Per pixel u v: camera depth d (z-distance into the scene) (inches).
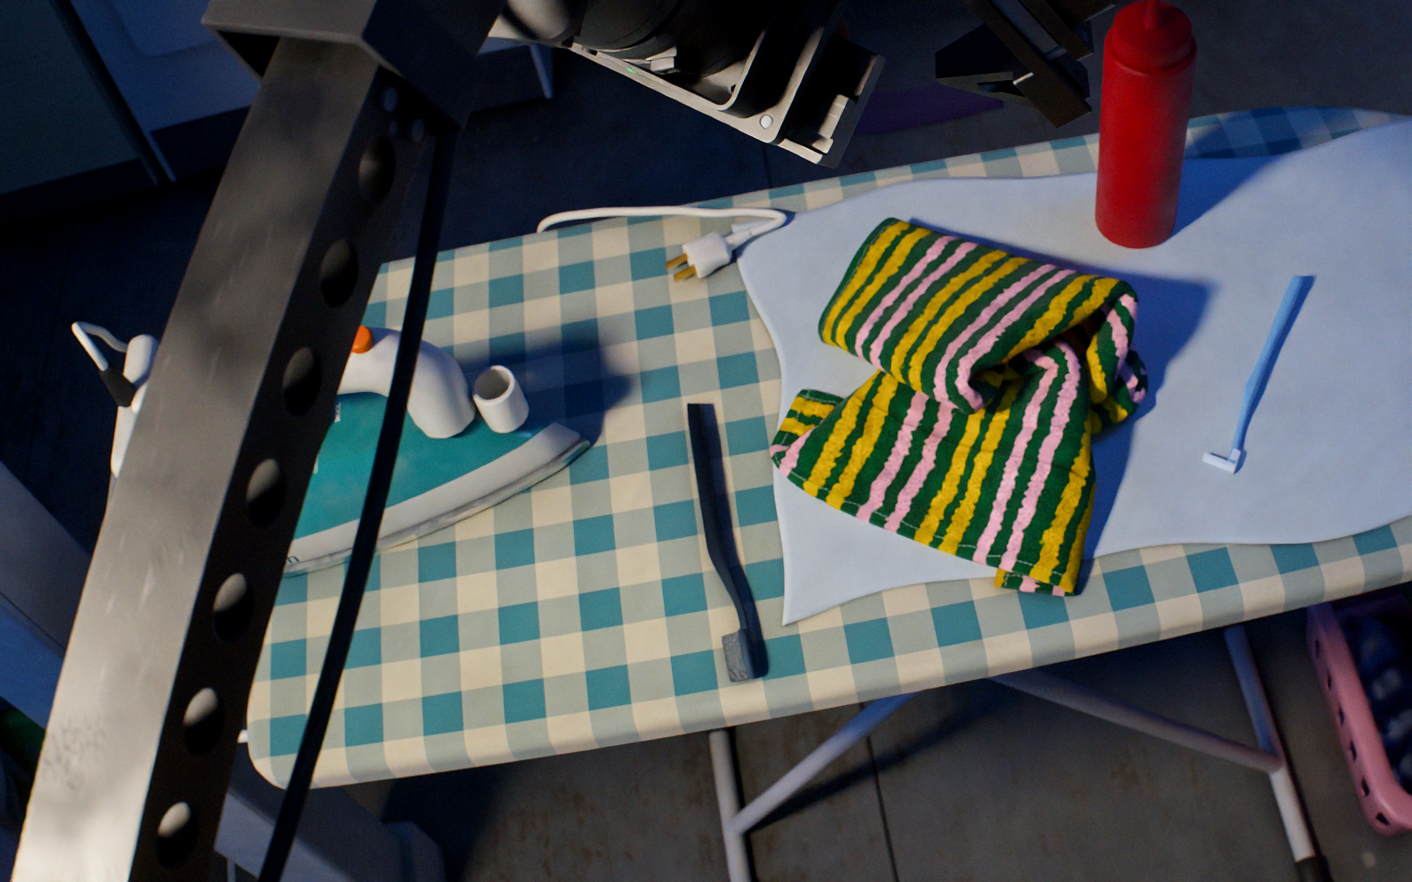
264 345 11.72
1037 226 38.93
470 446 32.84
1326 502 33.82
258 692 31.12
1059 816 63.92
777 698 31.36
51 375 78.92
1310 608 60.53
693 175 86.95
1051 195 39.50
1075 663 68.37
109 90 79.93
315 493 31.66
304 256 11.98
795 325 37.10
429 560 33.26
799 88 20.01
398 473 32.24
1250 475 34.35
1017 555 32.58
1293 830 62.26
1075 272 35.58
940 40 93.46
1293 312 37.14
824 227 38.99
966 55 23.30
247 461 11.55
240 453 11.43
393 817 63.56
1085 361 34.56
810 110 20.64
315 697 12.20
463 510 33.71
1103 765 65.33
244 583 12.23
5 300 82.56
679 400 35.89
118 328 80.98
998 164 40.31
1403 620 68.73
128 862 10.22
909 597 32.68
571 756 65.65
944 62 23.57
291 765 30.11
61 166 82.00
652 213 38.90
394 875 56.59
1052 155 40.48
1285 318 36.60
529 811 63.98
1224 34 93.53
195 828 11.21
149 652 10.84
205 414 11.54
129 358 30.37
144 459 11.45
